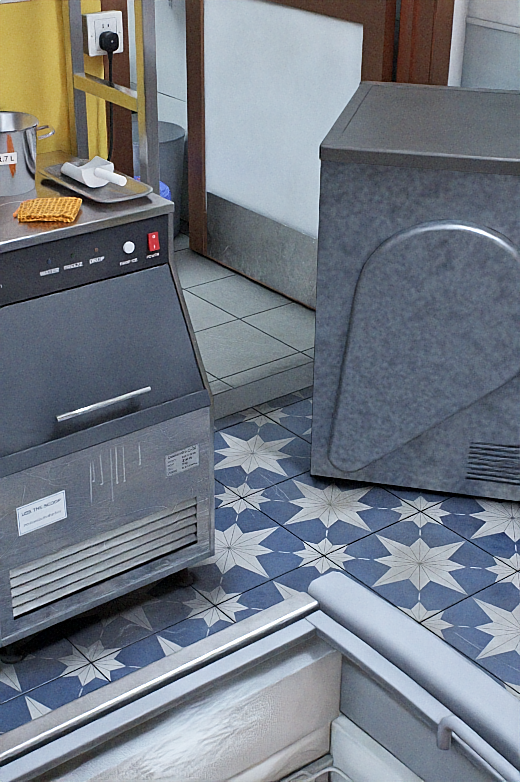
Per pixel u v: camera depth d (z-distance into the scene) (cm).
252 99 395.2
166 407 242.0
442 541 285.3
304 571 274.4
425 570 275.3
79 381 233.4
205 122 418.7
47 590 241.5
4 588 234.4
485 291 272.9
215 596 266.0
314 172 380.9
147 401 241.0
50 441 228.3
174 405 243.0
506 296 272.3
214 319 393.5
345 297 284.8
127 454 240.6
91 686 240.4
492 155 260.6
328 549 282.0
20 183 243.5
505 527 290.8
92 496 239.0
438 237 269.9
